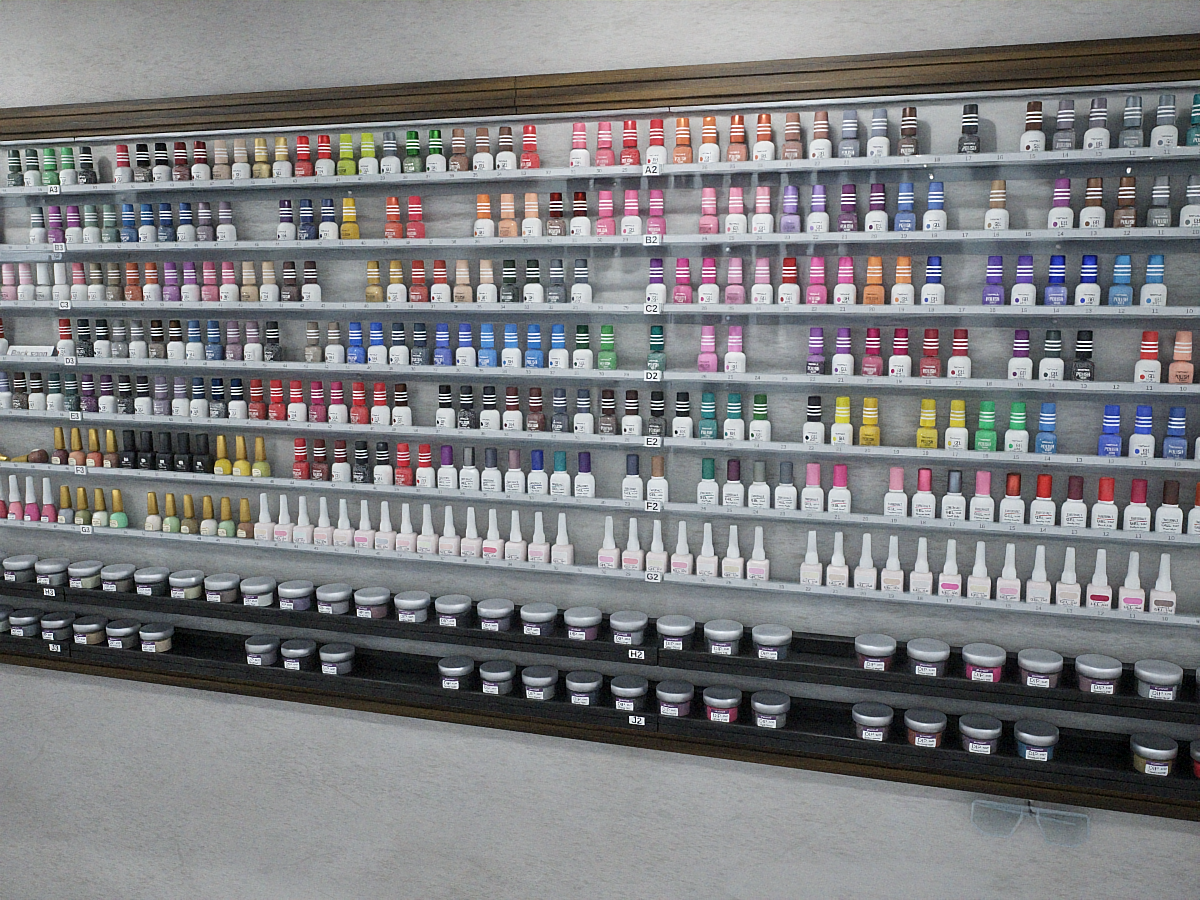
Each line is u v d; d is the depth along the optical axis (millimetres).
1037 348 1423
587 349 1585
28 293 1870
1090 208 1348
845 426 1481
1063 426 1430
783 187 1488
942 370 1464
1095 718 1479
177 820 2016
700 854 1702
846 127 1420
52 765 2089
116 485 1920
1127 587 1410
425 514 1709
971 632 1510
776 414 1542
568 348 1621
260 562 1854
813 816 1634
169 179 1753
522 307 1580
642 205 1551
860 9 1428
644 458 1613
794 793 1638
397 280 1655
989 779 1522
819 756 1593
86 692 2032
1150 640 1441
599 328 1601
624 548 1647
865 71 1418
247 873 1986
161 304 1769
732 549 1564
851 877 1632
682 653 1536
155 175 1745
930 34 1407
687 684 1600
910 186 1409
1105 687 1383
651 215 1550
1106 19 1344
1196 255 1350
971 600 1454
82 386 1867
